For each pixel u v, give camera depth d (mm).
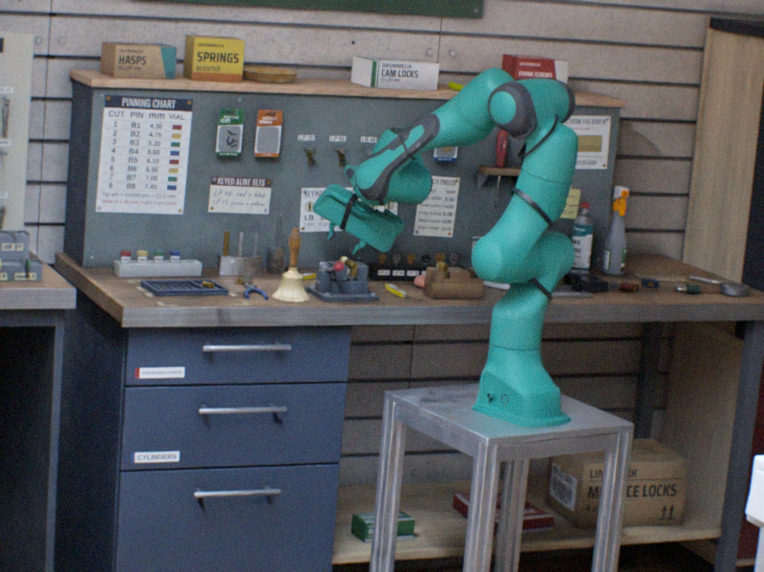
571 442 4164
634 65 5230
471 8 4988
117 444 4292
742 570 5311
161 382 4273
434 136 4249
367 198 4360
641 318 4684
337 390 4444
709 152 5308
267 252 4667
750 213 5105
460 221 4906
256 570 4459
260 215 4693
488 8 5026
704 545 5301
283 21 4817
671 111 5304
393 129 4436
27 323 4138
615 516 4284
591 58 5174
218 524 4397
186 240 4633
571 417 4258
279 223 4657
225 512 4398
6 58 4328
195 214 4628
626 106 5246
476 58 5043
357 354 5086
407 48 4961
